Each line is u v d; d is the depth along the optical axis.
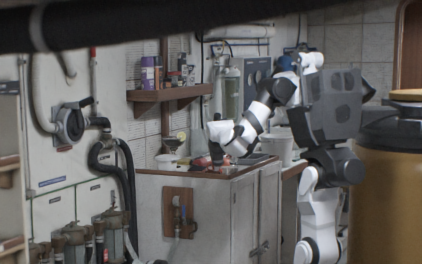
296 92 3.151
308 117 3.142
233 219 3.570
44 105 3.144
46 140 3.177
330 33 6.056
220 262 3.646
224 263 3.636
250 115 3.113
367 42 5.927
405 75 8.008
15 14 1.544
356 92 3.102
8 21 1.549
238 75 4.548
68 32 1.477
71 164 3.355
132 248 3.666
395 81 5.877
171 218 3.712
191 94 3.981
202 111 4.379
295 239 4.860
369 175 4.008
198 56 4.388
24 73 2.972
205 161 3.864
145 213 3.803
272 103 3.124
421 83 7.944
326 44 6.089
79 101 3.196
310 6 1.250
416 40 7.884
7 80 2.923
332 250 3.288
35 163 3.125
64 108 3.230
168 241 3.769
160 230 3.779
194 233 3.685
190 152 4.445
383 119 3.986
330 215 3.289
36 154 3.125
